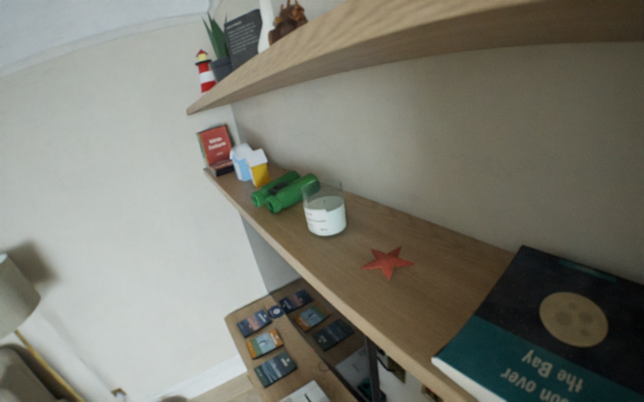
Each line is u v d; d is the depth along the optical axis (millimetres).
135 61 1045
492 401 167
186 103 1236
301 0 555
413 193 500
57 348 1048
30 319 948
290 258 482
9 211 839
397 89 440
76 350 1116
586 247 251
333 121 638
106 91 1007
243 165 949
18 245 884
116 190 1138
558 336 183
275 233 558
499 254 356
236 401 1560
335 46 184
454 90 350
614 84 176
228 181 1007
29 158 862
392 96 456
